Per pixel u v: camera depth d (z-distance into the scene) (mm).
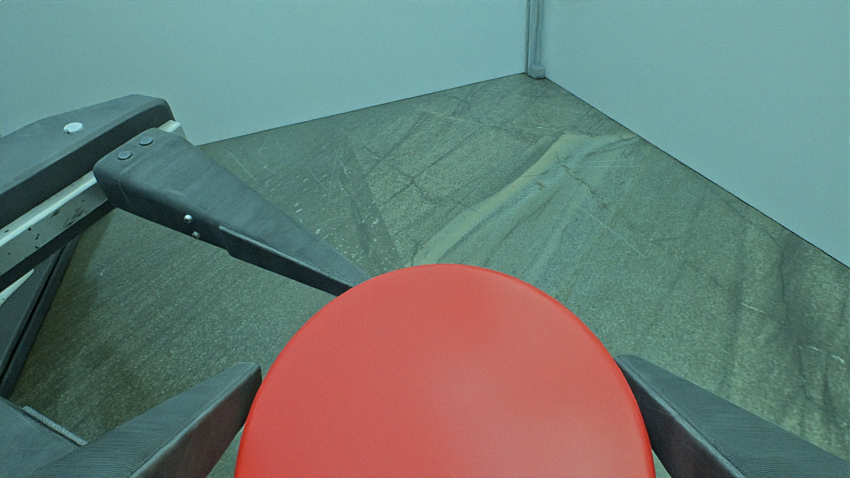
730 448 62
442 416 84
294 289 430
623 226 454
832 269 385
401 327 95
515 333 90
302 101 701
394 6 664
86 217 165
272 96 683
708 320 358
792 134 400
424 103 730
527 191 516
